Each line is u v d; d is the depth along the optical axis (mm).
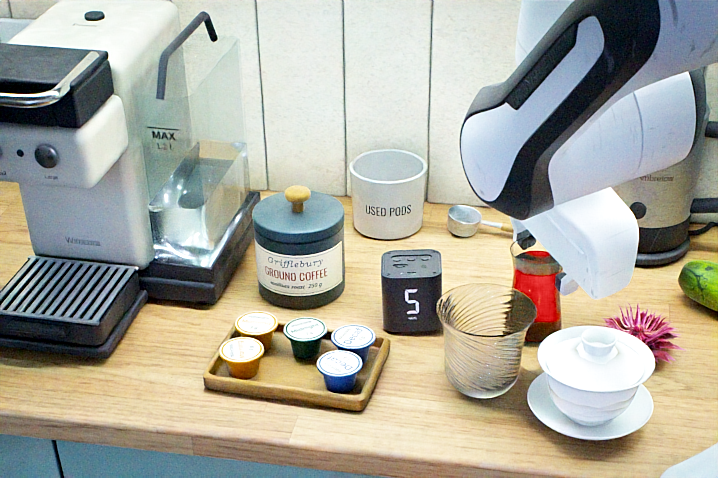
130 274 1167
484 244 1294
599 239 981
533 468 997
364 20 1247
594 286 1014
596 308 1190
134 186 1134
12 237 1322
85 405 1074
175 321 1182
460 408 1063
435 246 1293
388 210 1276
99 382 1102
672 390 1079
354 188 1284
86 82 1005
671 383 1088
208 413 1062
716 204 1219
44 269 1176
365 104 1307
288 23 1264
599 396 978
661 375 1098
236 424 1049
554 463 1000
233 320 1182
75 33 1107
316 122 1332
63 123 1005
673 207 1210
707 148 1265
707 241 1292
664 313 1181
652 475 986
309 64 1289
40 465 1142
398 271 1128
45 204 1163
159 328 1173
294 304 1190
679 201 1208
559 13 856
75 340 1115
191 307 1202
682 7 649
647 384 1087
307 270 1165
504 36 1230
